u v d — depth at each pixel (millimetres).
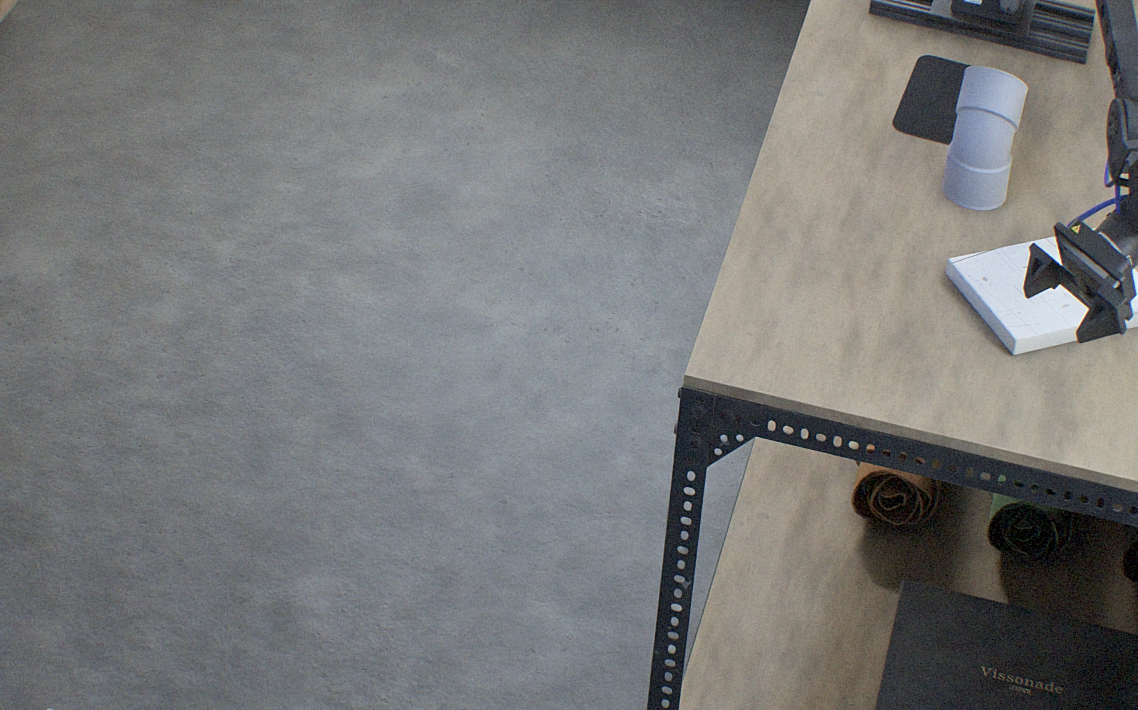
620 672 3865
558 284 4597
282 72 5059
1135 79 2905
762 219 3241
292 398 4294
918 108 3470
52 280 4488
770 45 5286
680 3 5386
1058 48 3599
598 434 4288
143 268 4535
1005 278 3149
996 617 3513
